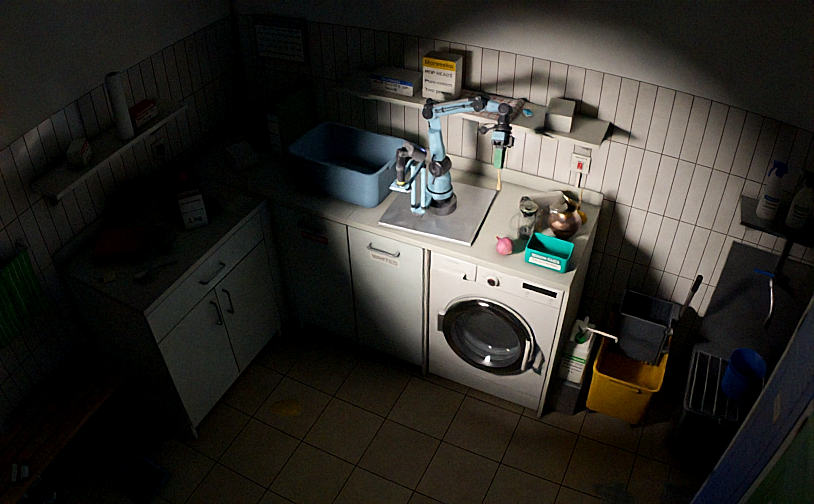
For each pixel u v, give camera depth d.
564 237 2.568
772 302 2.414
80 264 2.486
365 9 2.728
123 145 2.413
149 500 2.575
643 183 2.626
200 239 2.611
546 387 2.815
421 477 2.727
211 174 3.016
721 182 2.441
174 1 2.655
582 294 3.154
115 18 2.364
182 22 2.755
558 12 2.347
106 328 2.583
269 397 3.071
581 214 2.678
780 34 1.955
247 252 2.836
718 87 2.214
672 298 2.906
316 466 2.766
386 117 3.048
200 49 2.935
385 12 2.694
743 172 2.364
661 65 2.279
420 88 2.727
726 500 1.362
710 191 2.490
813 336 1.105
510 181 2.930
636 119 2.467
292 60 3.073
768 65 2.054
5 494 2.044
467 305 2.694
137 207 2.808
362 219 2.711
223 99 3.227
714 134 2.335
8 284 2.118
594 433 2.890
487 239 2.601
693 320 2.921
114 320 2.479
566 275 2.425
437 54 2.584
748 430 1.403
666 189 2.589
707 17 2.070
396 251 2.698
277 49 3.071
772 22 1.945
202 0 2.826
